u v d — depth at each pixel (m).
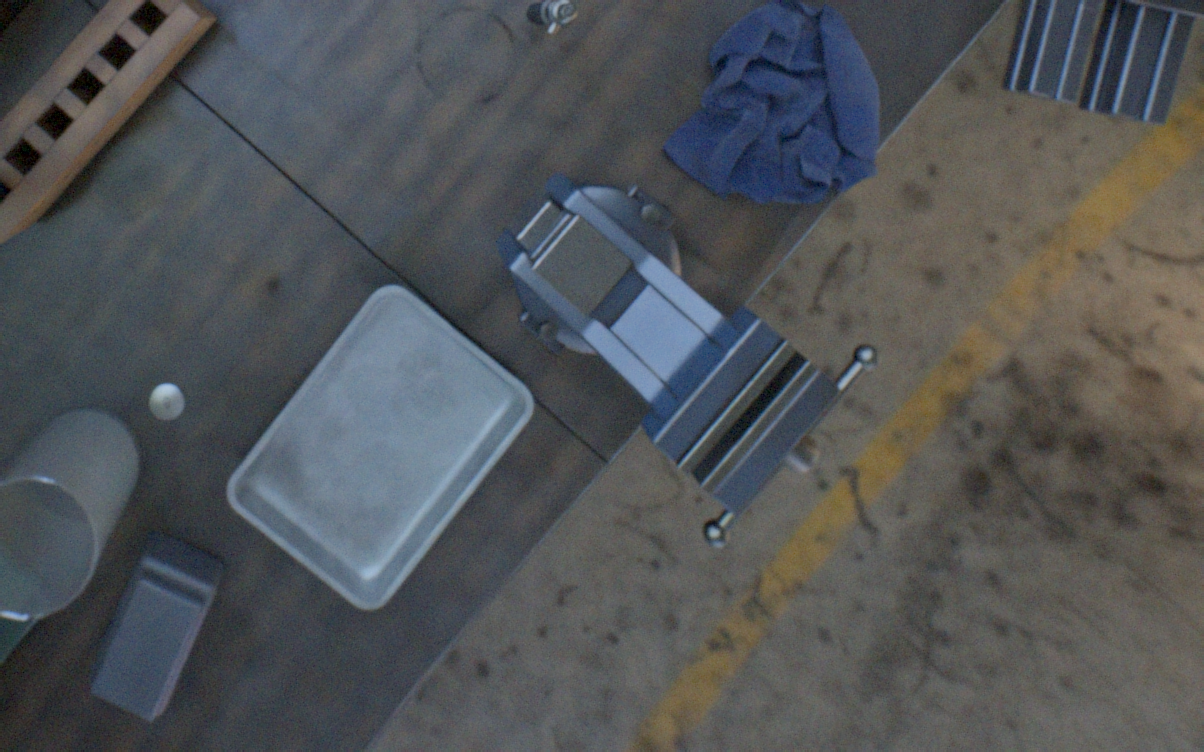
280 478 0.826
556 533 1.697
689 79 0.838
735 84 0.832
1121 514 1.702
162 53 0.762
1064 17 0.800
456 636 0.826
